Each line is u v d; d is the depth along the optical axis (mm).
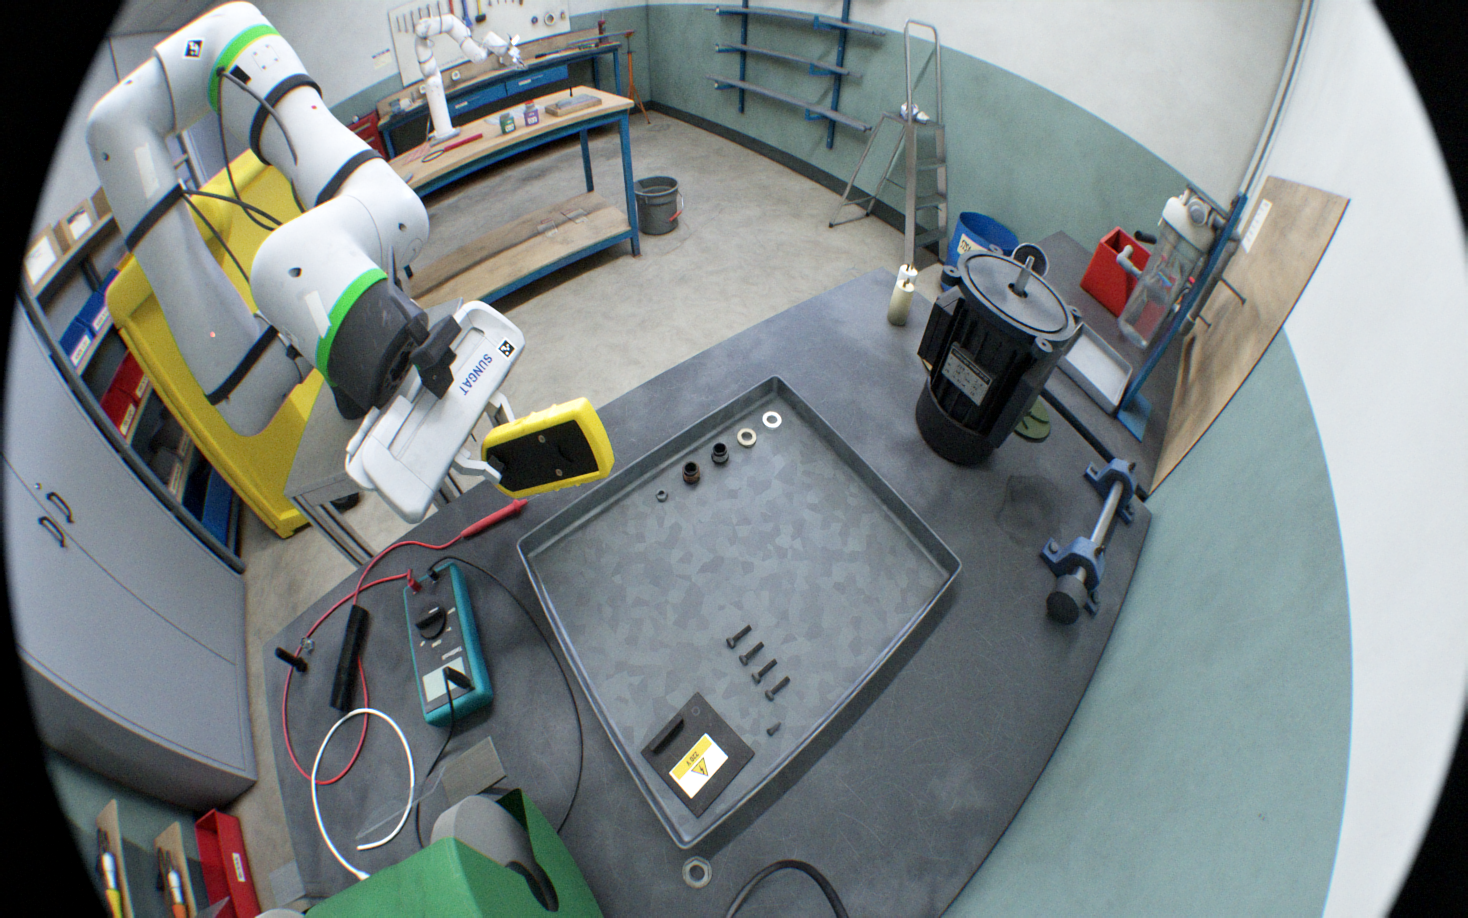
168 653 526
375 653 392
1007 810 345
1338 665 76
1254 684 148
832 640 447
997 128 1839
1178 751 190
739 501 534
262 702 899
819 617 460
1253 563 216
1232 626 208
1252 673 155
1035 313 420
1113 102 1247
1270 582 180
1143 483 642
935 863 323
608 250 2435
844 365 682
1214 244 449
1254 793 98
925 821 347
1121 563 504
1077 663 429
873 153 2602
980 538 523
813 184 3122
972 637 453
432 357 269
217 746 608
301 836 247
